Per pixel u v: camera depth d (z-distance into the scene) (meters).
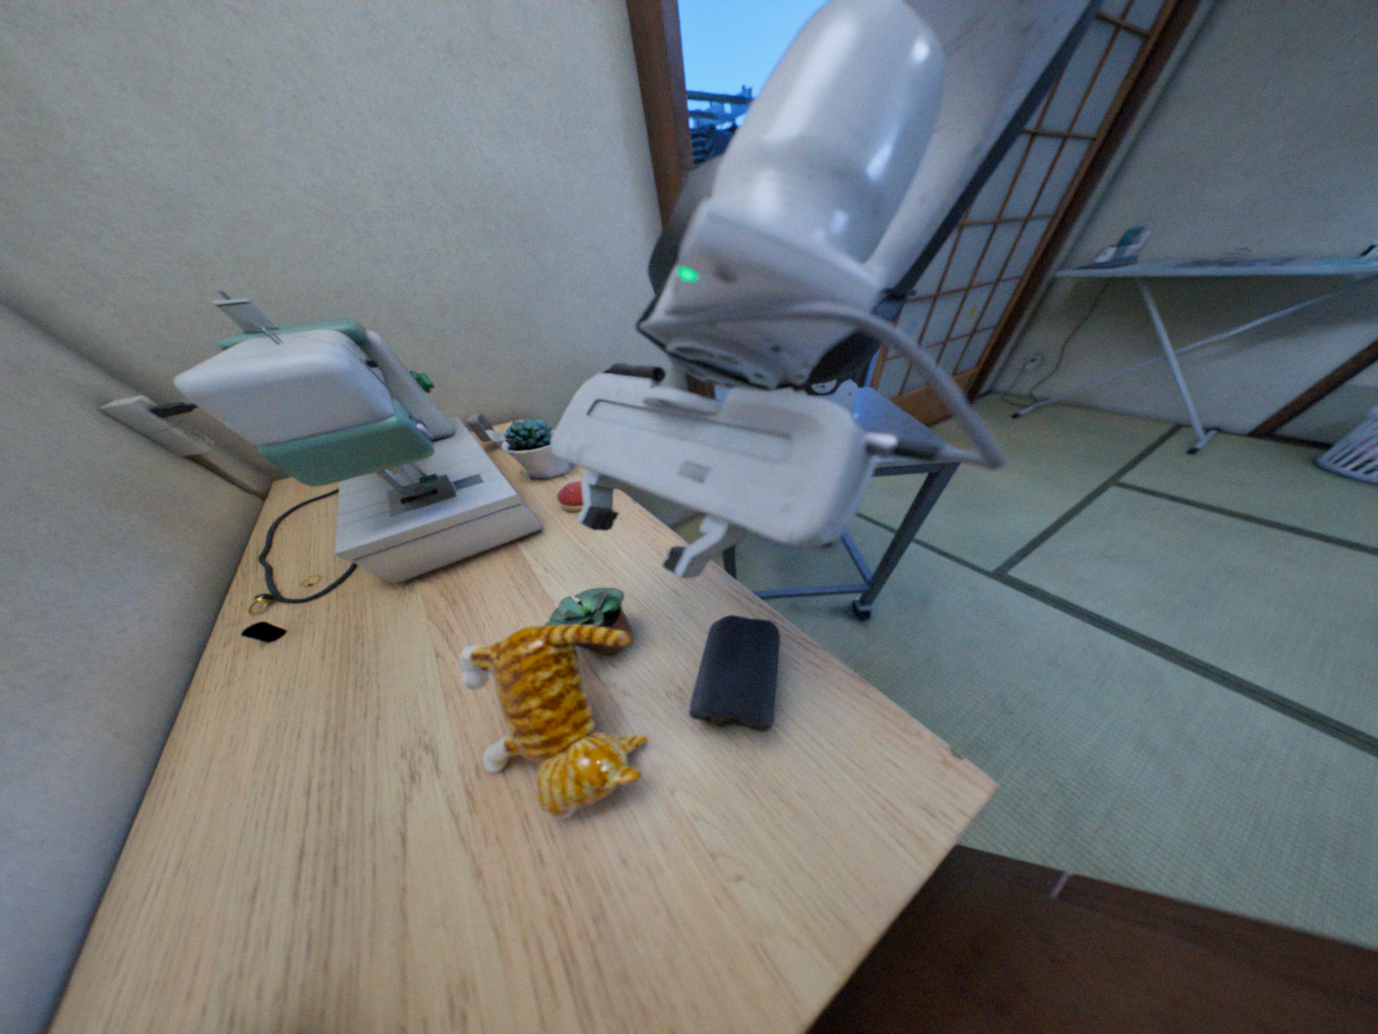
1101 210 1.583
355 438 0.299
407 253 0.568
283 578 0.425
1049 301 1.869
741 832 0.209
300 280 0.528
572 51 0.528
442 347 0.668
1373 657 0.826
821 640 0.969
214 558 0.435
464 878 0.202
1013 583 1.072
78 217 0.413
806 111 0.135
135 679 0.292
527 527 0.435
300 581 0.418
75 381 0.435
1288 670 0.818
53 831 0.212
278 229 0.490
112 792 0.241
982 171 0.207
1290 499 1.276
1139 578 1.053
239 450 0.609
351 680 0.309
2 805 0.203
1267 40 1.154
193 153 0.425
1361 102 1.109
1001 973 0.167
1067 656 0.882
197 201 0.446
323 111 0.453
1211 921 0.129
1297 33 1.118
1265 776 0.671
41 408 0.376
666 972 0.170
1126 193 1.511
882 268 0.241
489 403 0.772
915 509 0.641
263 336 0.379
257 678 0.317
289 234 0.497
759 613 0.332
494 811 0.226
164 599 0.354
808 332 0.132
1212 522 1.214
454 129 0.516
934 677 0.866
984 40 0.173
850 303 0.113
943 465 0.549
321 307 0.556
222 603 0.404
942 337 1.498
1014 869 0.224
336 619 0.366
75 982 0.182
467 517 0.384
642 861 0.202
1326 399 1.462
